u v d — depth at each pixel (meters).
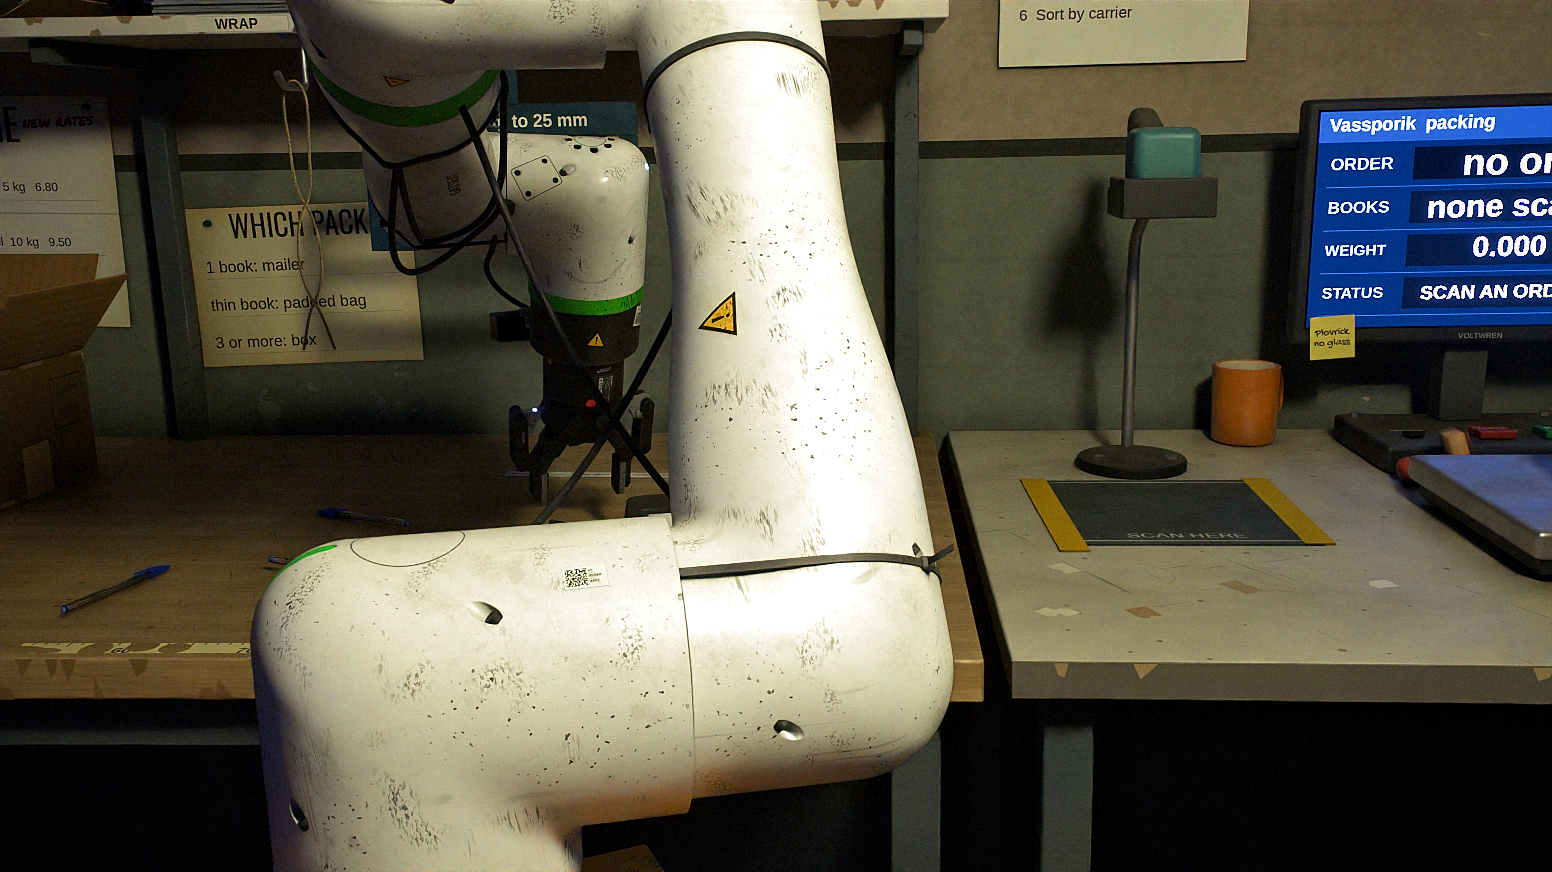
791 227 0.687
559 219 1.164
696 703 0.583
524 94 1.780
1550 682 1.017
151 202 1.785
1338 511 1.414
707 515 0.634
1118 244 1.774
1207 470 1.588
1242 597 1.168
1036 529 1.373
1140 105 1.735
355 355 1.867
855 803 1.966
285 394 1.887
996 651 1.809
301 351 1.869
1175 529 1.357
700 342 0.670
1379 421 1.674
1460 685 1.021
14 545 1.393
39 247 1.861
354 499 1.539
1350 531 1.346
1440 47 1.699
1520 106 1.554
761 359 0.648
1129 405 1.620
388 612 0.566
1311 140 1.577
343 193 1.822
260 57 1.791
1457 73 1.705
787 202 0.693
